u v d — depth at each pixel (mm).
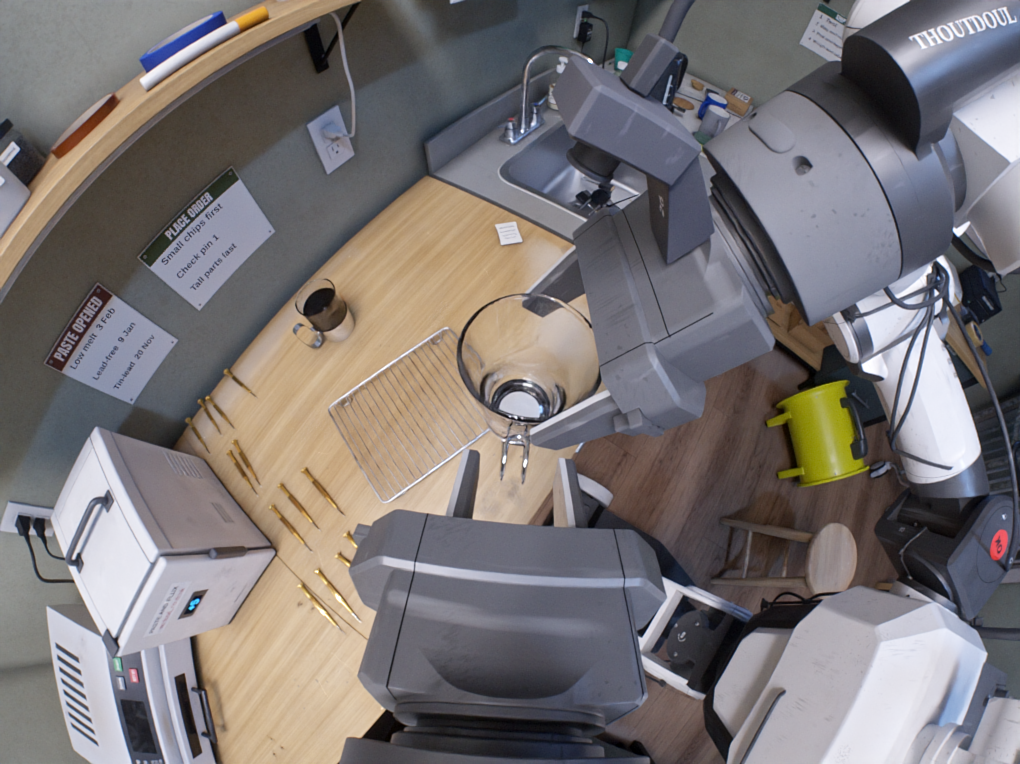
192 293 449
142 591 227
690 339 119
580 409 158
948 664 97
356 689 398
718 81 1115
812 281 89
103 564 226
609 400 145
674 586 540
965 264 799
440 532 116
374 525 125
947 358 183
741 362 132
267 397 571
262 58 320
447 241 706
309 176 537
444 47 571
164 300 407
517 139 835
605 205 1012
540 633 88
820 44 703
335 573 470
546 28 758
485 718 63
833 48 679
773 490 1382
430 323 633
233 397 568
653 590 106
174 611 274
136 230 311
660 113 76
